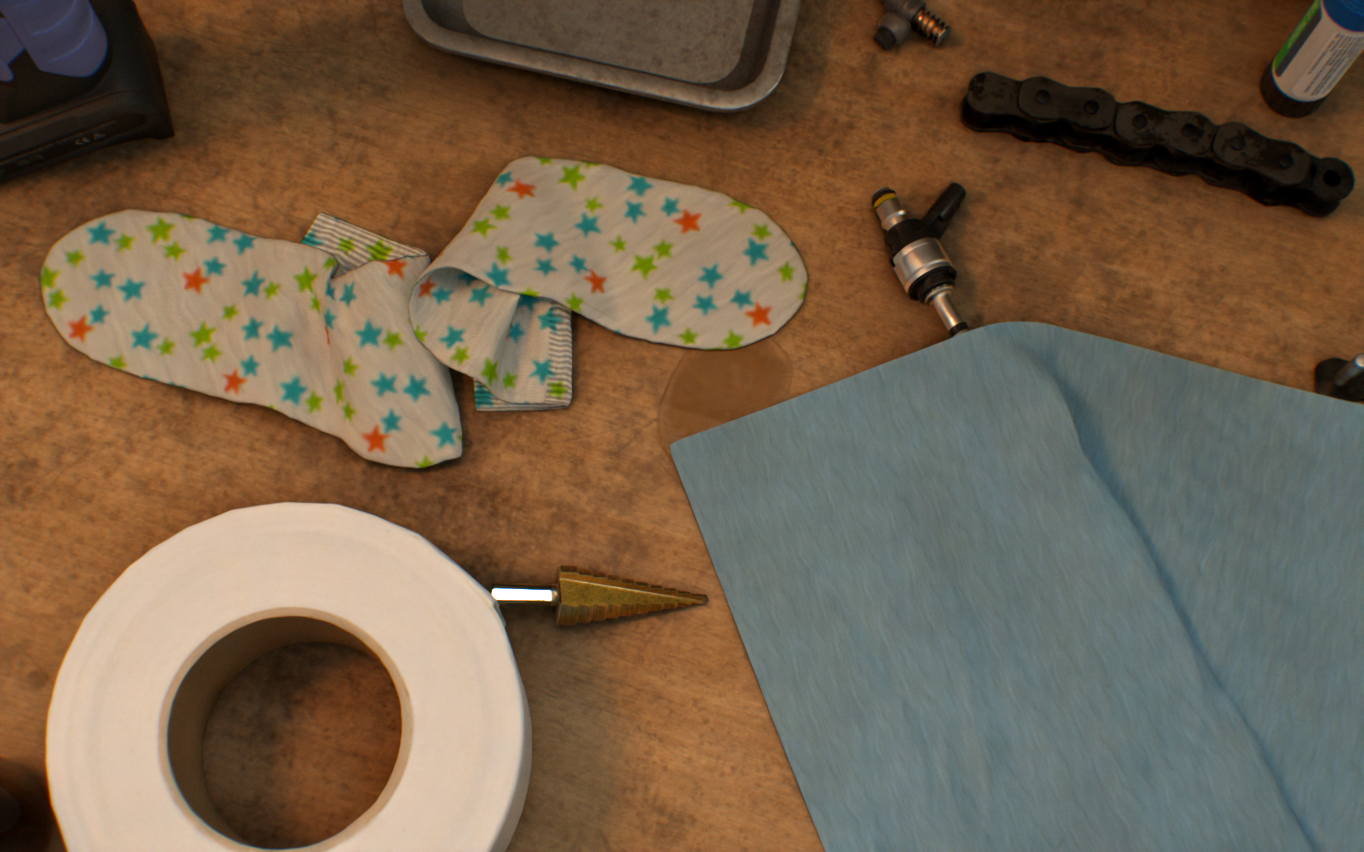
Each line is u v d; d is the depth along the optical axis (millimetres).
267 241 732
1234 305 742
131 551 703
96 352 721
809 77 763
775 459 717
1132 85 766
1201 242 748
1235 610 708
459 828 626
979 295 740
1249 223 751
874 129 757
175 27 761
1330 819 688
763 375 728
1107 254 746
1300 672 702
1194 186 755
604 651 698
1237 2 777
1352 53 712
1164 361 733
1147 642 694
